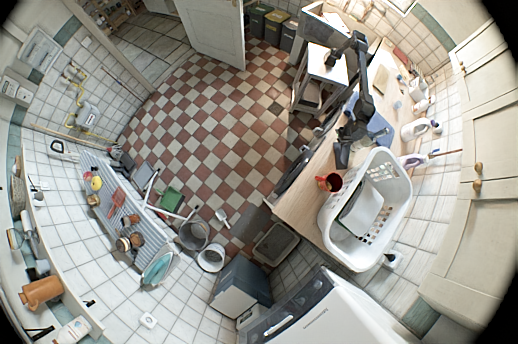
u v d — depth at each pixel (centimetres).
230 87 177.9
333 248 49.0
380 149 52.9
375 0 62.5
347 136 62.8
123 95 140.8
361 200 58.2
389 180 61.9
